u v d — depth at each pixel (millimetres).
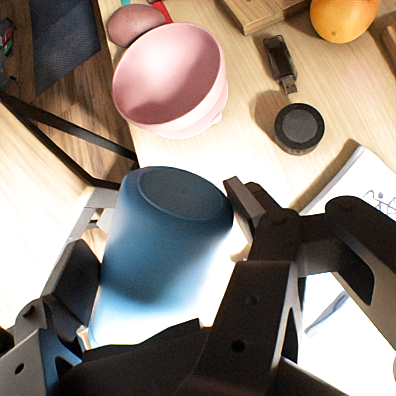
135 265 87
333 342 196
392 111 208
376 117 213
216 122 259
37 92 1463
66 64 1398
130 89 264
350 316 194
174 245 82
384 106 210
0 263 308
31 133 304
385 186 200
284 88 239
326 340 197
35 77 1493
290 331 53
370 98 215
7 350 64
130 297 94
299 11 235
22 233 294
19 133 312
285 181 237
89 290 98
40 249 281
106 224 915
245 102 254
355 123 219
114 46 315
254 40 255
